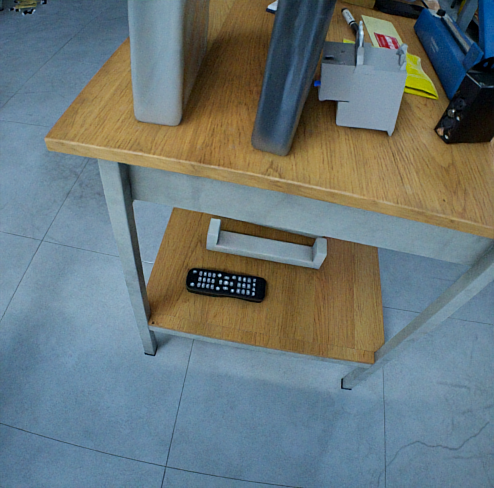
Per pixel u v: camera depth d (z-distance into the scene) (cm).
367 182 41.6
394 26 75.8
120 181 49.4
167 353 106.8
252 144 41.9
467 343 120.7
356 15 76.0
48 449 86.1
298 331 90.4
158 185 53.2
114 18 235.0
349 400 104.8
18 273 114.7
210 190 52.6
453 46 59.5
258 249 100.1
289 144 40.5
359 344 90.2
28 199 133.2
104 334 107.3
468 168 46.6
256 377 106.0
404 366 113.2
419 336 73.4
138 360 104.3
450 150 48.5
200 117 44.7
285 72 34.8
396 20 78.8
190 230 104.4
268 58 33.7
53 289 113.4
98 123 41.9
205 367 105.8
